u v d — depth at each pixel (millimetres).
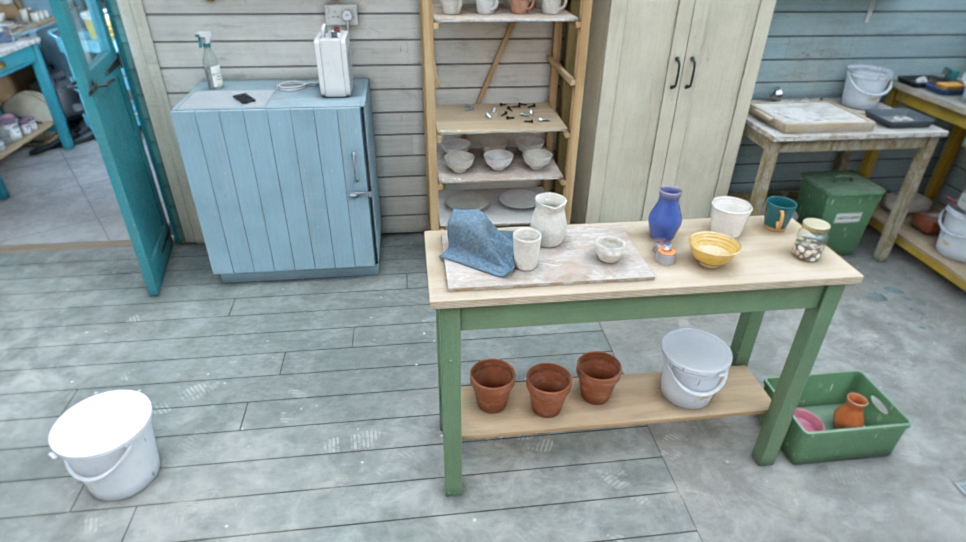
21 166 4217
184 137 2525
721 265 1672
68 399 2286
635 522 1870
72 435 1810
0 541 1783
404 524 1852
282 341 2604
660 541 1816
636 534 1835
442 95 3065
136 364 2462
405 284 3003
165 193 3155
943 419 2267
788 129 2785
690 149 2965
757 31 2687
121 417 1876
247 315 2761
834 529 1860
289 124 2552
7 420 2194
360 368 2462
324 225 2823
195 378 2396
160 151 3025
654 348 2602
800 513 1907
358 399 2310
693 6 2594
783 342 2651
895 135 2831
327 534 1819
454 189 3352
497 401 1920
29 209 3649
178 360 2487
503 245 1663
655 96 2797
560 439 2154
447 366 1644
